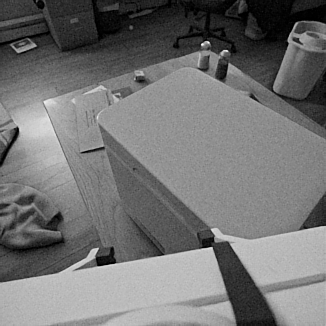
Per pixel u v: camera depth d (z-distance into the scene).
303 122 0.623
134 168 0.271
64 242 1.149
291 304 0.072
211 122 0.276
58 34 2.230
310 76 1.672
